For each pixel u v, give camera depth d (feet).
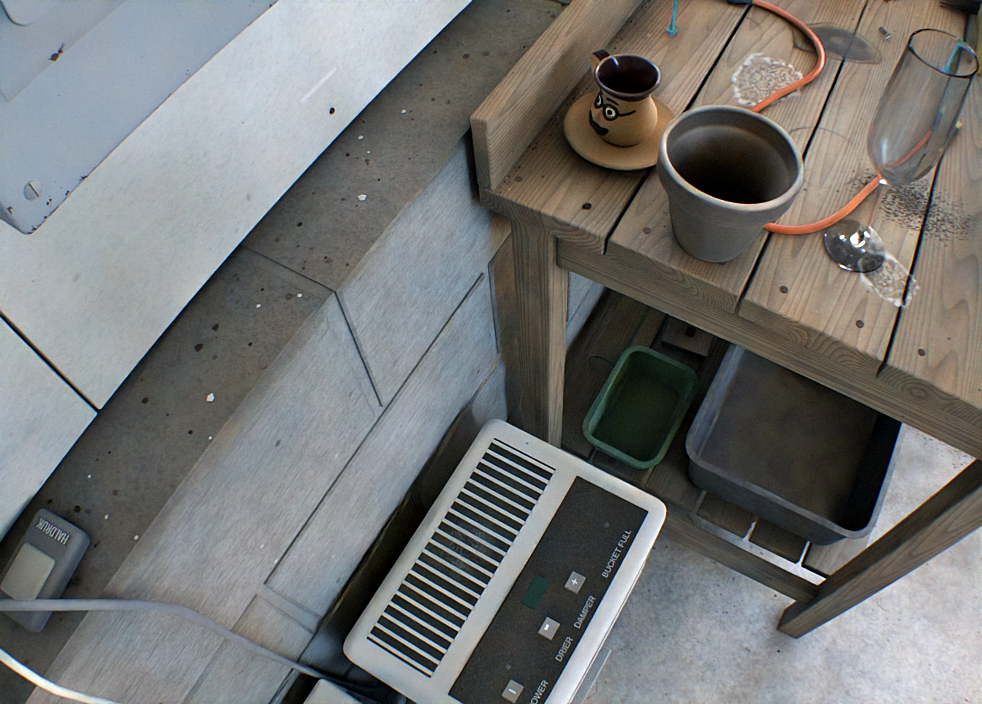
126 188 1.526
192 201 1.730
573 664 2.498
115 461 1.671
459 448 3.329
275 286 1.896
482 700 2.447
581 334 4.539
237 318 1.854
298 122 1.954
